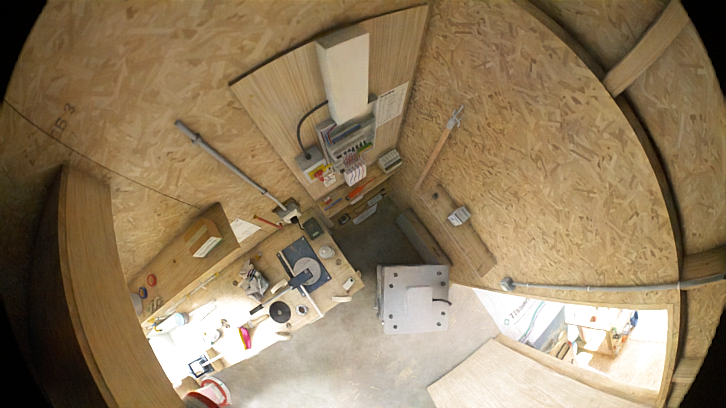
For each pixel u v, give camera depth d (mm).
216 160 564
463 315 2042
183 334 1438
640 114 223
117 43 144
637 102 217
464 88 655
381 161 1316
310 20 383
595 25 211
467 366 1765
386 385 1853
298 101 578
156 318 1124
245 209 906
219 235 677
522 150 592
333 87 542
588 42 260
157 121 331
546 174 548
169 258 662
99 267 209
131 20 136
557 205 559
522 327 1966
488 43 458
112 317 187
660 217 203
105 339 145
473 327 2002
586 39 260
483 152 770
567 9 248
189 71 306
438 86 759
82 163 215
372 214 2322
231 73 381
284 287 1286
